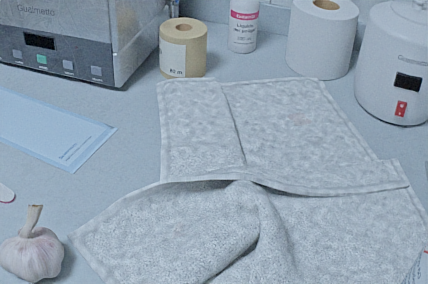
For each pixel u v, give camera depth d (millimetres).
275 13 741
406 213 419
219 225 377
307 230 413
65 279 383
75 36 595
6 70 676
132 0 586
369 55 540
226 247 363
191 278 354
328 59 621
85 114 584
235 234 369
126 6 574
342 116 564
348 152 507
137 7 605
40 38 618
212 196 443
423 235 393
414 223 407
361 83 565
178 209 440
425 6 524
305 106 583
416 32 483
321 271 371
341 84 633
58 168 502
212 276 371
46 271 362
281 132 541
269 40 742
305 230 413
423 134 534
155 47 699
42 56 633
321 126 548
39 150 525
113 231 422
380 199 438
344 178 462
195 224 410
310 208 433
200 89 604
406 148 514
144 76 655
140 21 624
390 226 405
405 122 538
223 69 668
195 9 797
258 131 543
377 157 504
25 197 465
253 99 598
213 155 489
